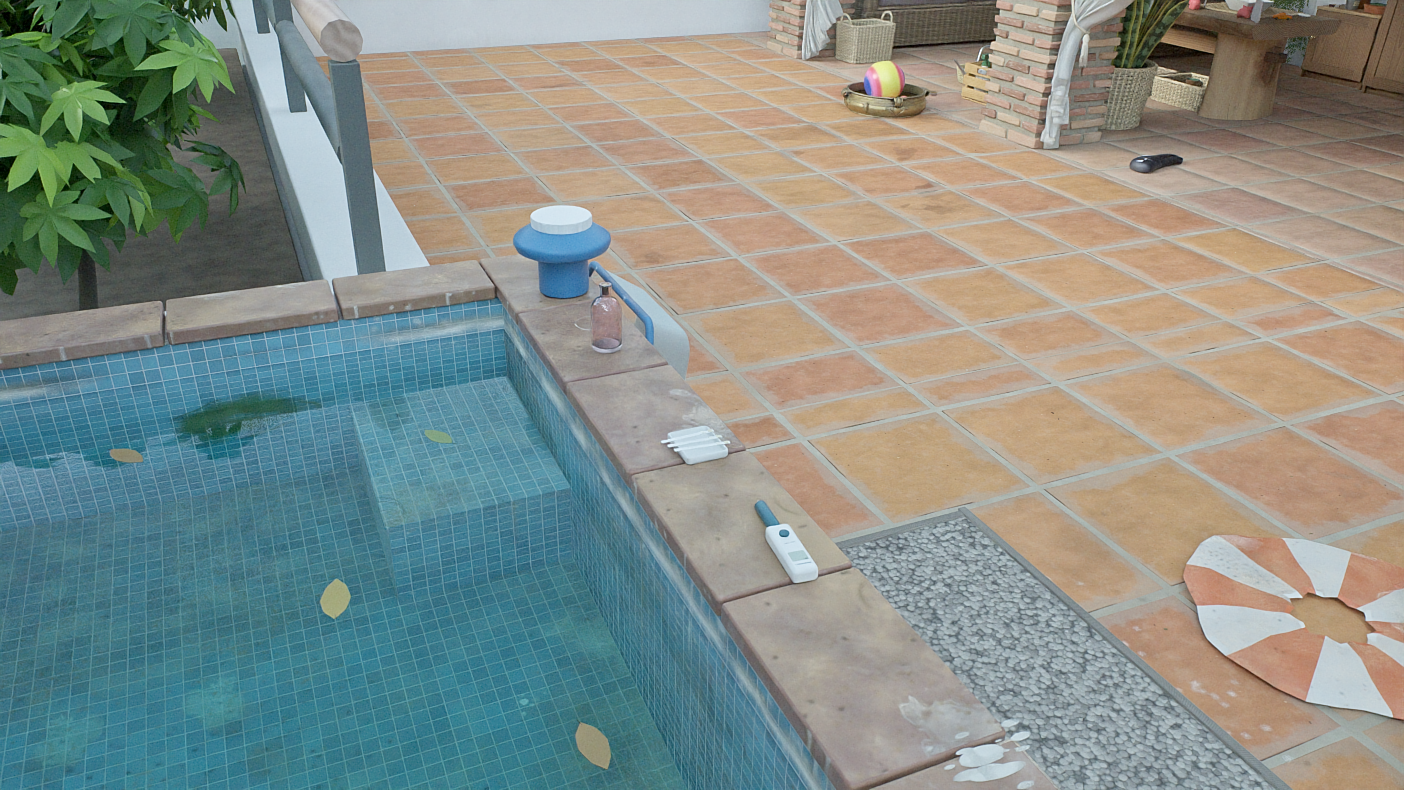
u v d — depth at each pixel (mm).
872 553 2283
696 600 1278
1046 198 4570
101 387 1781
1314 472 2619
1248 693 1935
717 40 7877
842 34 7172
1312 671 1965
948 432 2762
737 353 3156
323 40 2207
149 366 1798
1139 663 1984
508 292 1947
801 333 3291
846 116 5830
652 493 1366
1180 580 2227
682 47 7595
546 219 1869
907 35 7669
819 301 3519
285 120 3801
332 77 2237
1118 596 2176
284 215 4045
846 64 7146
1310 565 2240
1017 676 1957
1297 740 1835
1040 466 2621
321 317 1871
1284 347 3269
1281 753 1811
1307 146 5438
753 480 1398
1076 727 1847
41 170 2094
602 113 5790
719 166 4914
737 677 1195
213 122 5261
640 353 1731
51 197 2114
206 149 2805
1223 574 2210
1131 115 5631
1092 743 1815
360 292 1934
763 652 1105
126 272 3499
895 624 1148
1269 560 2253
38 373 1731
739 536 1286
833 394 2938
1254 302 3581
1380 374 3111
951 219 4296
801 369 3072
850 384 2994
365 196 2373
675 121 5660
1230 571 2224
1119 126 5654
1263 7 5803
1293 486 2560
